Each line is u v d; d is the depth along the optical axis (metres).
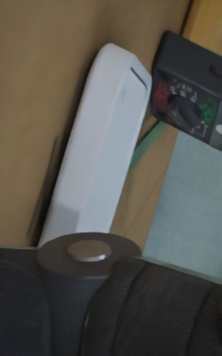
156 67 0.409
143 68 0.273
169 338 0.096
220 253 0.933
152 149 0.578
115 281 0.106
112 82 0.235
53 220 0.239
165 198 0.940
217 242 0.931
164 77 0.422
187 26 0.501
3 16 0.151
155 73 0.418
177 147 0.921
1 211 0.196
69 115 0.242
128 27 0.301
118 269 0.108
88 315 0.106
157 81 0.428
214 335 0.093
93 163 0.236
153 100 0.455
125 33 0.298
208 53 0.408
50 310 0.111
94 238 0.123
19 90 0.178
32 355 0.111
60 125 0.234
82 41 0.228
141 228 0.725
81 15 0.216
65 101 0.230
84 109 0.236
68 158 0.238
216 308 0.096
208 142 0.473
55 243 0.121
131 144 0.317
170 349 0.096
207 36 0.498
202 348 0.093
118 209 0.471
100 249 0.117
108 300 0.105
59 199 0.239
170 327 0.097
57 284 0.109
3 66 0.161
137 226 0.668
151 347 0.098
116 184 0.308
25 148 0.200
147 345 0.098
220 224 0.925
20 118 0.187
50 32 0.189
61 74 0.214
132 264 0.109
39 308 0.111
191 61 0.407
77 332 0.109
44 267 0.111
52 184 0.249
